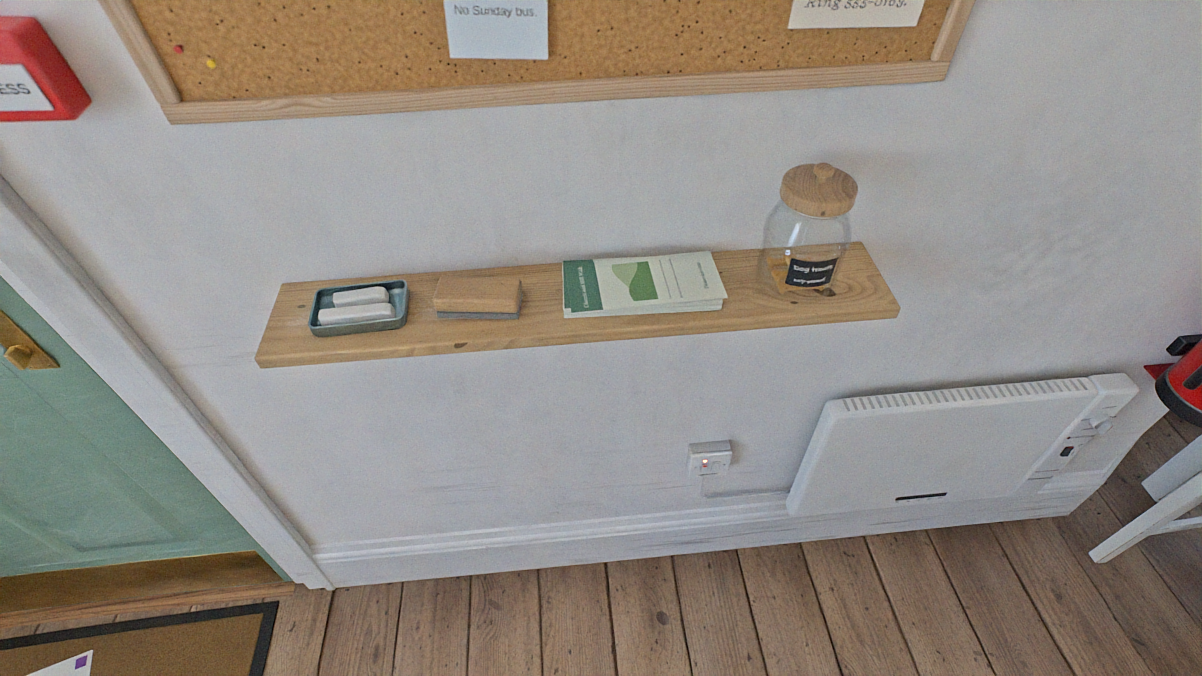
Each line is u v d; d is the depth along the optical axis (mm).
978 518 1697
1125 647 1512
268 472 1257
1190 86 827
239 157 767
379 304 841
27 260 823
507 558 1593
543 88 721
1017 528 1714
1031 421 1255
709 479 1444
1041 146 869
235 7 638
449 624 1561
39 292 862
